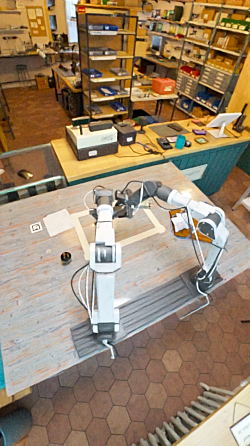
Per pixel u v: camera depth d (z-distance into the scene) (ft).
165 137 5.609
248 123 6.398
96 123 4.366
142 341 4.955
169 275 3.138
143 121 5.394
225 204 8.504
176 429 3.420
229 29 9.476
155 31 15.220
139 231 3.666
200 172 6.601
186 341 5.002
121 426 3.844
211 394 3.627
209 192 8.230
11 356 2.286
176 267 3.237
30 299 2.753
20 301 2.722
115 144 4.721
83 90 8.265
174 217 3.895
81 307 2.738
